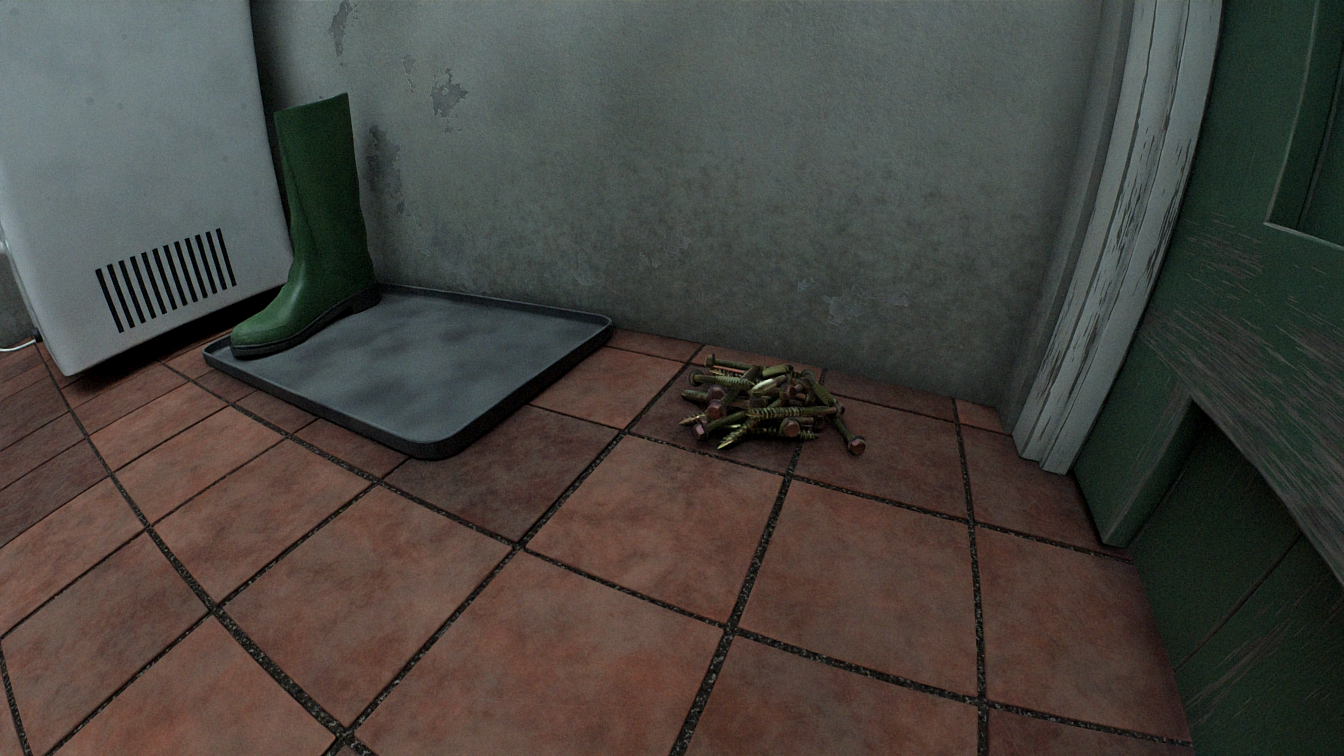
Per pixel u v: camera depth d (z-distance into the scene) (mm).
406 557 305
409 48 550
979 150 375
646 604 282
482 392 487
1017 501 354
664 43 440
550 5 458
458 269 714
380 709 214
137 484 345
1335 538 103
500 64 518
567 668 244
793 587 294
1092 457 342
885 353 513
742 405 422
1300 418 134
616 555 316
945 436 437
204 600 257
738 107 448
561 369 521
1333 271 115
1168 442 243
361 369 533
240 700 203
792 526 340
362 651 242
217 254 620
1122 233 281
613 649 255
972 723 209
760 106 439
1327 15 90
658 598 287
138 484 345
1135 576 277
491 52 514
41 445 384
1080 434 356
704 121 469
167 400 479
